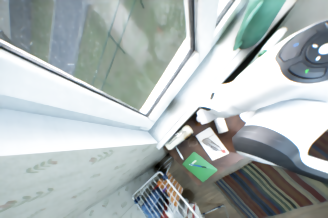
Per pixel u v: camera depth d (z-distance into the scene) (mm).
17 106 162
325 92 111
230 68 388
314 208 933
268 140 145
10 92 136
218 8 283
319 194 904
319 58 92
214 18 299
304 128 129
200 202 1470
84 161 233
